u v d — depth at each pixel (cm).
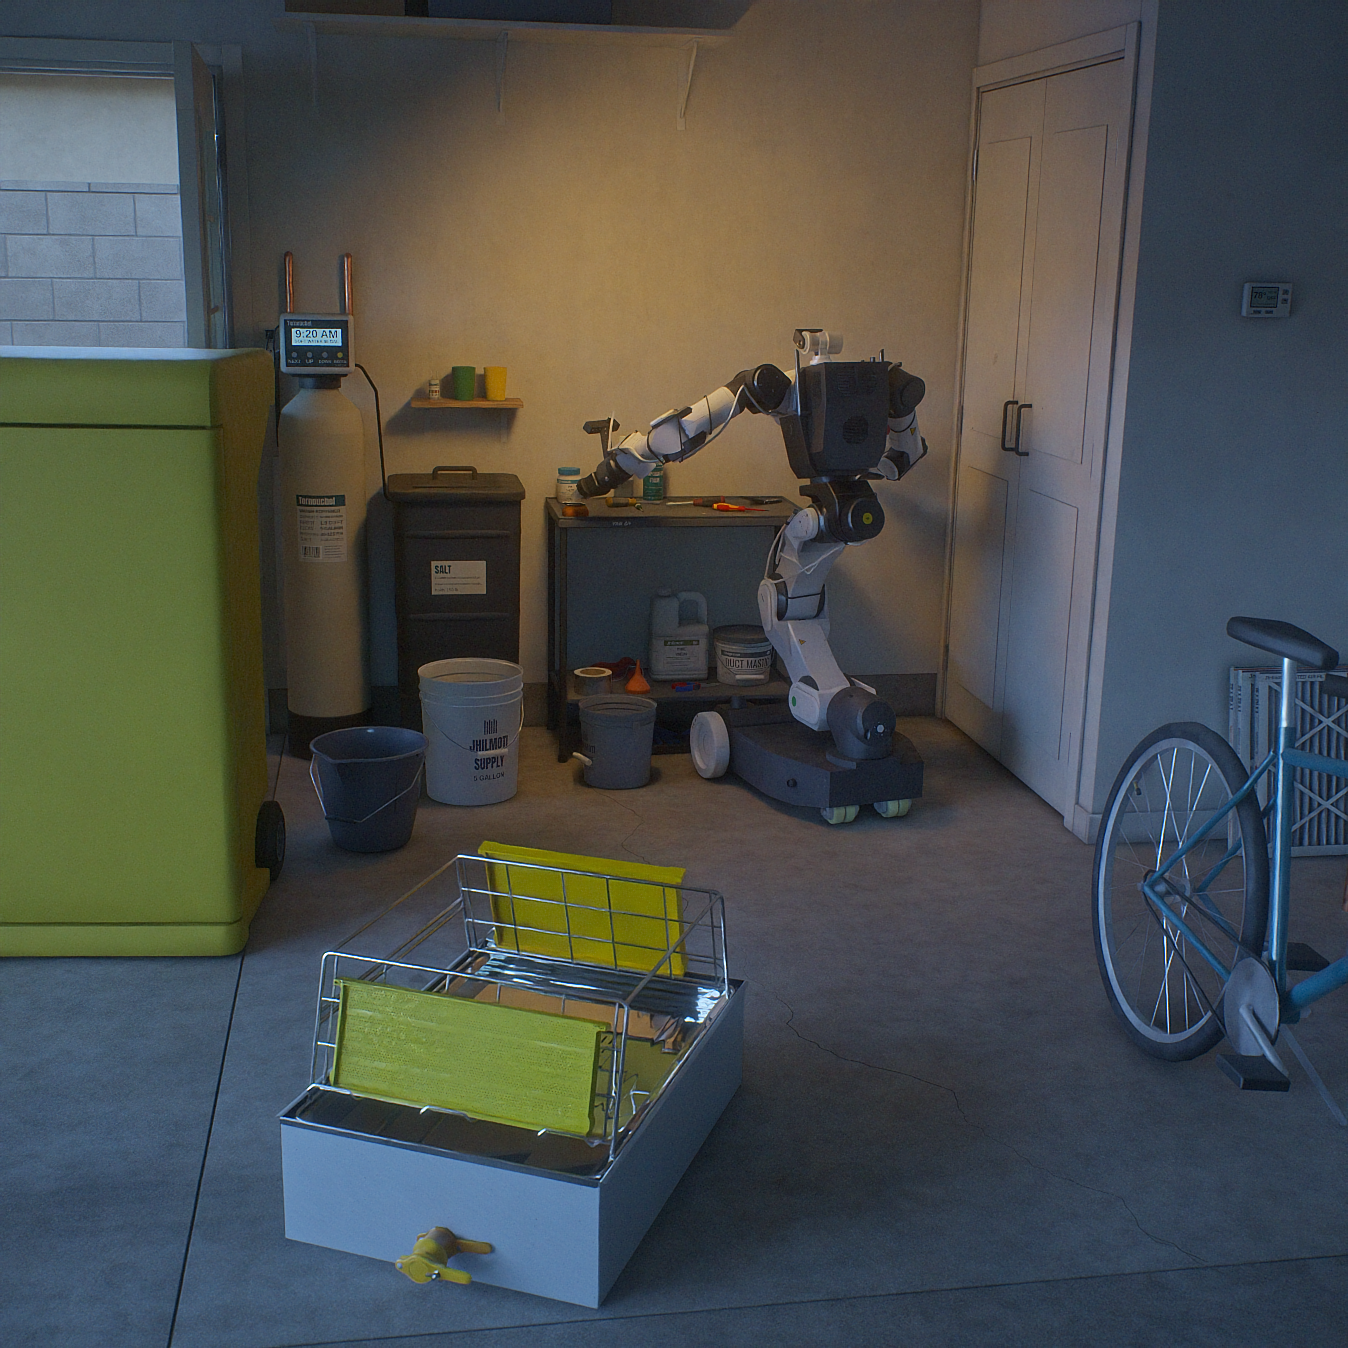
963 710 558.6
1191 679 453.1
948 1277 264.1
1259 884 303.9
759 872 433.8
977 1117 313.1
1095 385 449.4
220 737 363.4
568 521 503.3
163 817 366.6
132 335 832.3
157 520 352.2
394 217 514.8
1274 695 449.3
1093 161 446.6
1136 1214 282.5
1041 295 484.8
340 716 516.5
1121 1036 346.7
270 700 543.9
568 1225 252.9
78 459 348.6
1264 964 292.6
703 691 530.8
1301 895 425.3
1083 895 422.5
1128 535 440.1
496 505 499.7
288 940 386.1
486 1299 256.4
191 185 419.9
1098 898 364.8
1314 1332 252.4
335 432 496.3
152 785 364.9
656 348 537.6
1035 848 455.1
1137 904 417.3
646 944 314.4
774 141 528.1
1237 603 449.9
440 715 474.9
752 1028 347.0
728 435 548.3
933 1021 351.8
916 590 571.9
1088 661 456.2
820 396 461.2
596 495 500.7
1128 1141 305.7
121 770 363.8
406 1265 254.2
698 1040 295.6
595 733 494.3
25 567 353.0
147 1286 258.0
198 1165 291.8
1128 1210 283.6
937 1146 302.7
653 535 552.2
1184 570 445.1
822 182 533.6
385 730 458.2
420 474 525.0
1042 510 486.6
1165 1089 325.0
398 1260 254.7
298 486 499.4
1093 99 446.6
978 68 526.8
